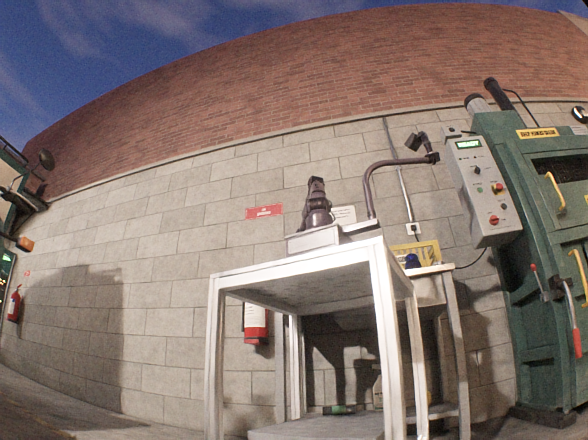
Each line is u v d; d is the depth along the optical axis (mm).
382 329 625
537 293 1137
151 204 2697
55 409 1304
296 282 990
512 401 1213
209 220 2399
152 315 2131
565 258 951
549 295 938
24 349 2367
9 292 2898
